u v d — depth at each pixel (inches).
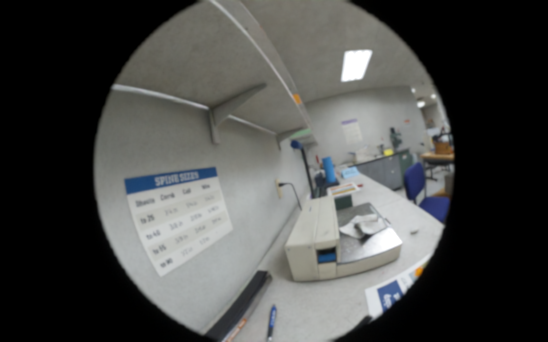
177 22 3.38
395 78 90.71
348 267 11.48
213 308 8.85
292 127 40.37
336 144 144.61
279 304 10.25
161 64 6.28
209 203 14.80
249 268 17.46
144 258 5.73
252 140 29.03
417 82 84.67
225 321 6.50
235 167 21.53
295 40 54.27
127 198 6.14
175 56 6.40
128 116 6.70
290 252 13.39
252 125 30.62
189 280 8.65
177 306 5.59
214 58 8.71
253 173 26.35
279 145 44.65
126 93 5.98
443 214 18.63
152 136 9.44
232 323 6.46
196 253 10.85
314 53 67.04
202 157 15.55
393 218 18.38
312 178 106.94
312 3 26.61
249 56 9.86
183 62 7.51
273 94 18.60
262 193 27.75
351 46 56.85
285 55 67.15
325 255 12.46
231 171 20.37
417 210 15.45
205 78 10.92
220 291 11.14
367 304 6.10
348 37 48.54
